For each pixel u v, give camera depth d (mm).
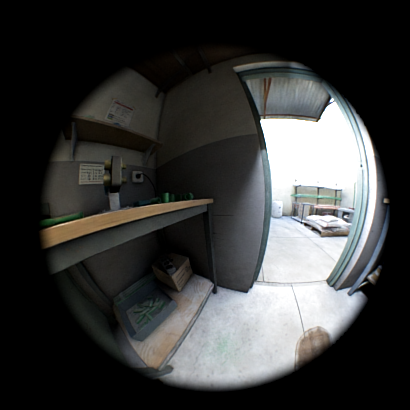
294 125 2076
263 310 345
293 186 2371
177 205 206
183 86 292
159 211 157
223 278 577
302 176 2105
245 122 286
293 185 2274
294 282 467
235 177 390
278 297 402
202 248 583
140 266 496
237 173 382
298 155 2595
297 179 2232
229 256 506
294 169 2190
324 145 1597
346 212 954
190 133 420
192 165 470
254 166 340
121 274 339
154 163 599
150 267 581
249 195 384
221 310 406
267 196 393
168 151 525
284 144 2755
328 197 1621
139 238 525
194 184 494
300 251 829
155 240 666
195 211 308
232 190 412
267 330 202
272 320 253
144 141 360
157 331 155
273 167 2540
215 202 465
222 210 458
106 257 274
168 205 179
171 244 746
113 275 284
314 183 1774
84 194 166
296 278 496
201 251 595
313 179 1902
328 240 769
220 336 225
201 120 367
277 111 679
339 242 581
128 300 231
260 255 473
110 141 207
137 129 354
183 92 321
